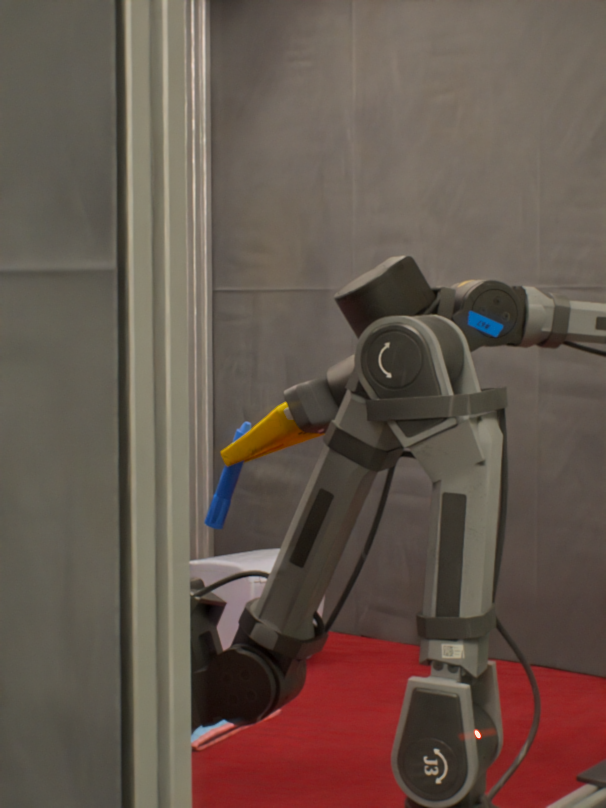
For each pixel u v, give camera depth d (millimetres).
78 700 714
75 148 692
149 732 705
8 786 745
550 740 1605
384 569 2071
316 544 1062
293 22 2119
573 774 1490
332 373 1303
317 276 2120
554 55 1868
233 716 1085
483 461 1015
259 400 2196
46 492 720
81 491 703
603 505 1862
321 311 2118
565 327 1303
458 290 1304
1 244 722
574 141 1858
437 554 1028
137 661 697
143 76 683
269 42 2145
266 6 2144
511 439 1938
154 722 708
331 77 2081
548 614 1923
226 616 1880
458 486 1018
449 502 1022
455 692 1012
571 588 1898
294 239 2143
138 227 685
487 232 1937
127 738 702
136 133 681
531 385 1916
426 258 2003
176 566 716
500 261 1930
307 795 1430
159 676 721
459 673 1031
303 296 2140
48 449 717
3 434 730
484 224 1939
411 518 2043
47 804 734
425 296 1274
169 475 710
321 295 2117
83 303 693
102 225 679
